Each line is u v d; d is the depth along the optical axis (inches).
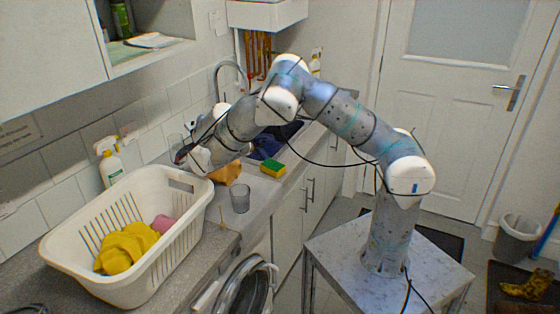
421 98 88.13
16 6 28.90
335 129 36.73
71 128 49.30
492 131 83.86
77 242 40.84
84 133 50.86
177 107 66.77
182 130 69.68
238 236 48.61
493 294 79.63
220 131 39.30
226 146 39.94
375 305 40.29
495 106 80.93
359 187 110.48
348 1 81.16
